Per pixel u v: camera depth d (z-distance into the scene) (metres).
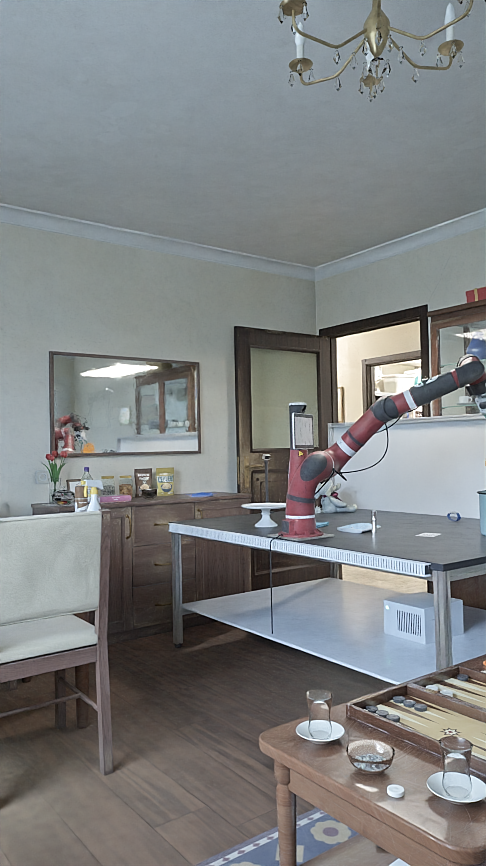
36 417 4.032
